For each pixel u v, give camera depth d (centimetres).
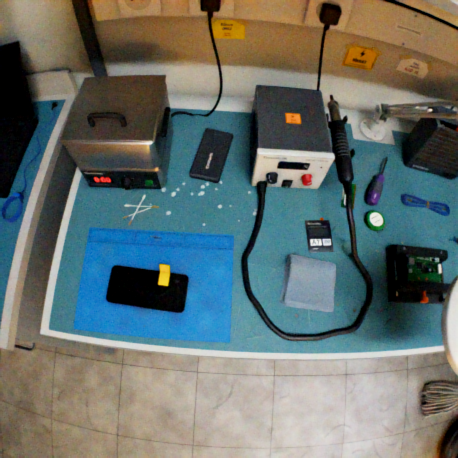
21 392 123.1
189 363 135.6
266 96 66.2
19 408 119.5
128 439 120.2
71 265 63.1
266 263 65.2
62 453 113.1
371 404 129.7
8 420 115.5
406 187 74.0
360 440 122.6
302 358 58.4
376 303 62.7
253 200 70.6
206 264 64.3
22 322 63.7
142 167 61.4
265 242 67.0
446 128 60.6
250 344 58.9
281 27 61.8
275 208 70.1
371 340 59.7
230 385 132.6
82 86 59.3
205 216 68.7
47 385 126.4
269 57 69.7
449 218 71.3
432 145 67.4
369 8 51.0
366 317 61.5
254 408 128.9
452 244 68.6
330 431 124.8
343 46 64.4
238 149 75.7
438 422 123.5
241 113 80.1
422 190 74.0
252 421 126.5
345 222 69.5
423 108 78.0
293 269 62.8
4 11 54.1
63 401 124.3
